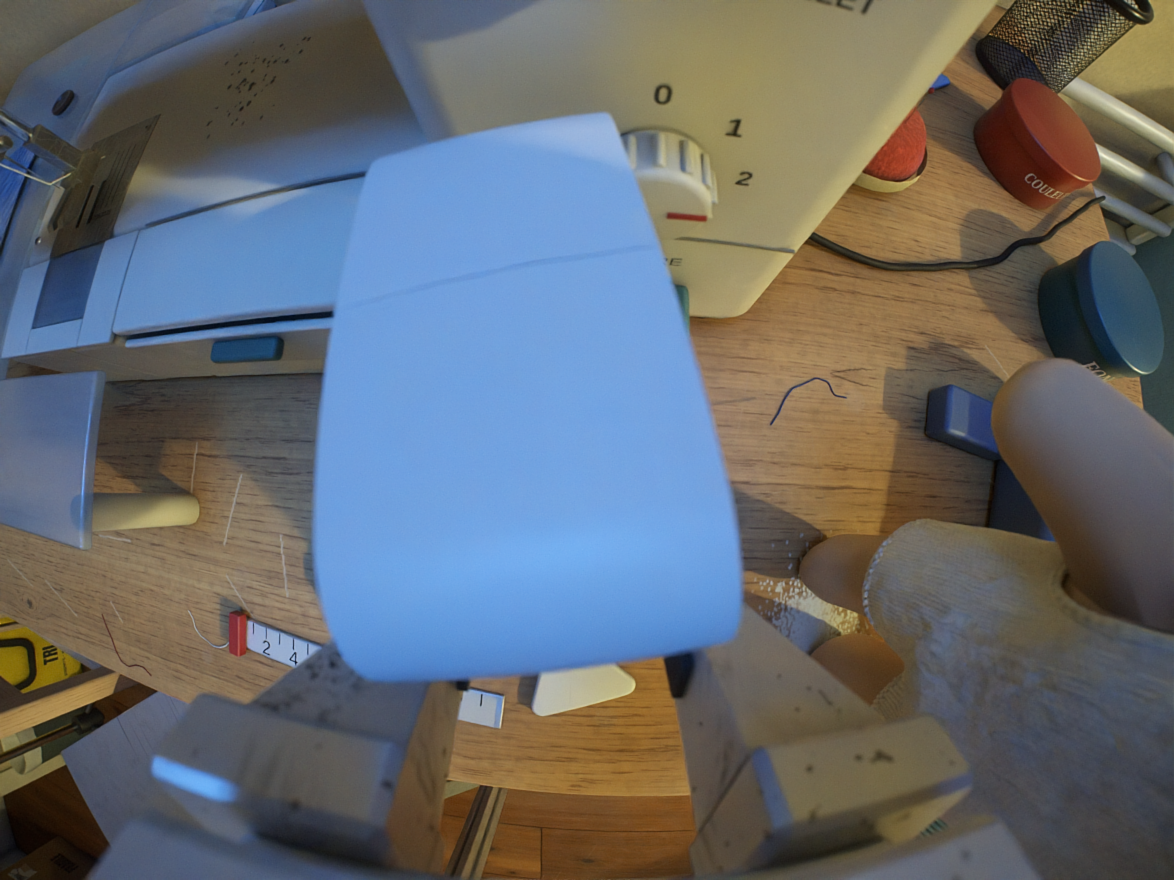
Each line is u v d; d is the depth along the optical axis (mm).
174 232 122
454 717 64
